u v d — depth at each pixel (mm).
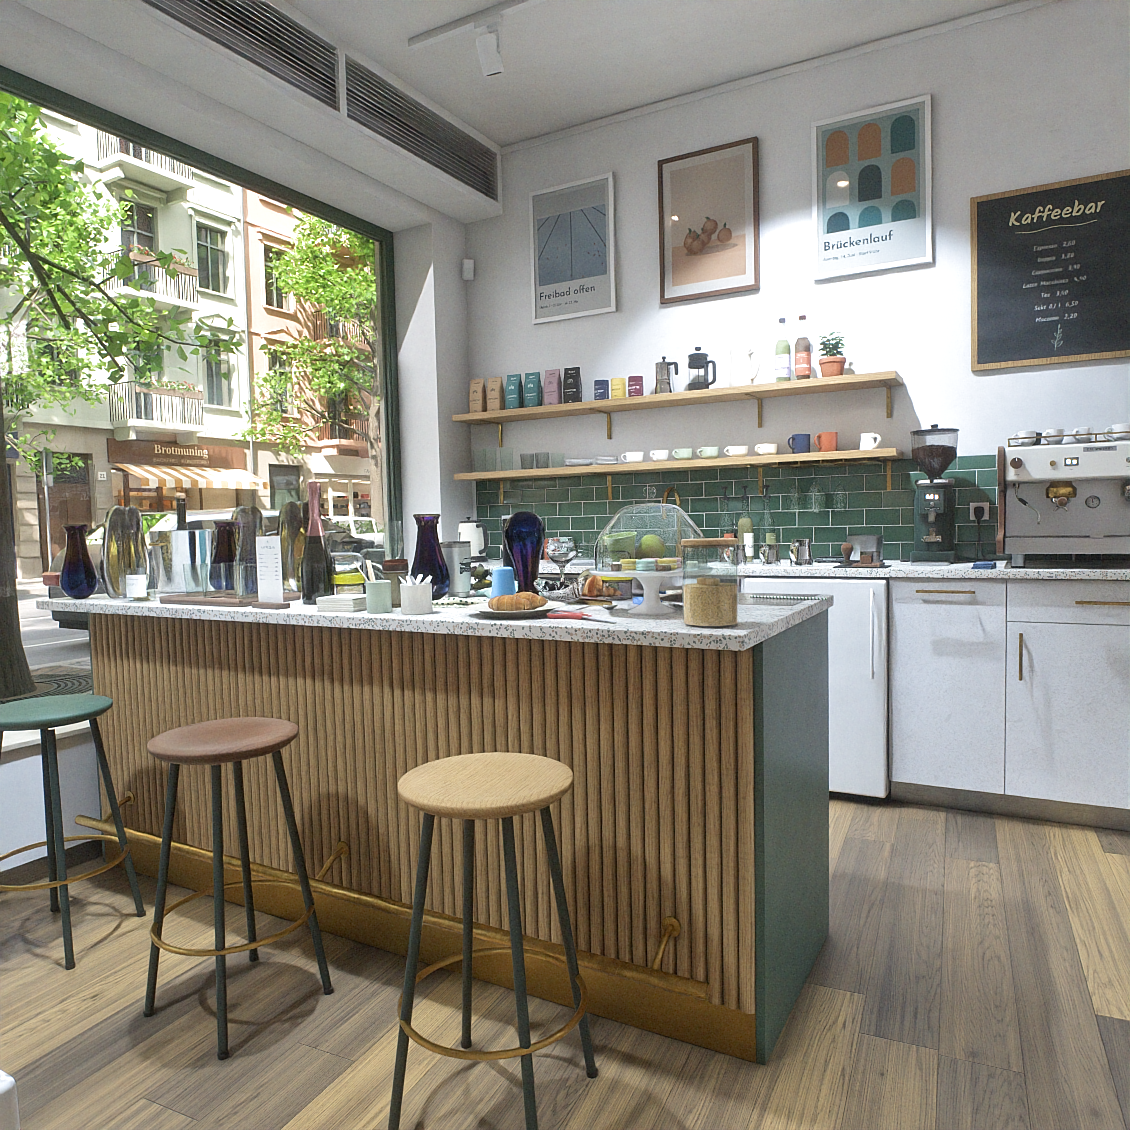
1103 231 3193
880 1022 1822
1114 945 2109
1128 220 3151
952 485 3529
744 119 3870
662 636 1567
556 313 4402
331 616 1986
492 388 4485
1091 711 2823
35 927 2347
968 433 3494
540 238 4421
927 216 3489
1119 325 3189
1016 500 3116
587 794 1855
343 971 2089
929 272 3527
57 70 2838
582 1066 1702
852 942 2170
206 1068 1717
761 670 1641
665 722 1739
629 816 1805
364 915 2216
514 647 1917
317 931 1976
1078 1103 1547
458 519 4656
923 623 3072
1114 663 2782
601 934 1853
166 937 2279
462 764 1625
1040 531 3083
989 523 3470
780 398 3874
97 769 2792
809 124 3728
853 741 3185
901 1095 1588
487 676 1956
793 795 1865
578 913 1875
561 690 1858
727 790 1680
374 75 3674
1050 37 3252
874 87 3584
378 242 4530
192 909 2446
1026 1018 1817
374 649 2125
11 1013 1923
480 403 4514
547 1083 1653
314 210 4058
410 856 2116
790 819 1844
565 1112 1569
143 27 2741
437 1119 1557
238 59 3017
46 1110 1594
